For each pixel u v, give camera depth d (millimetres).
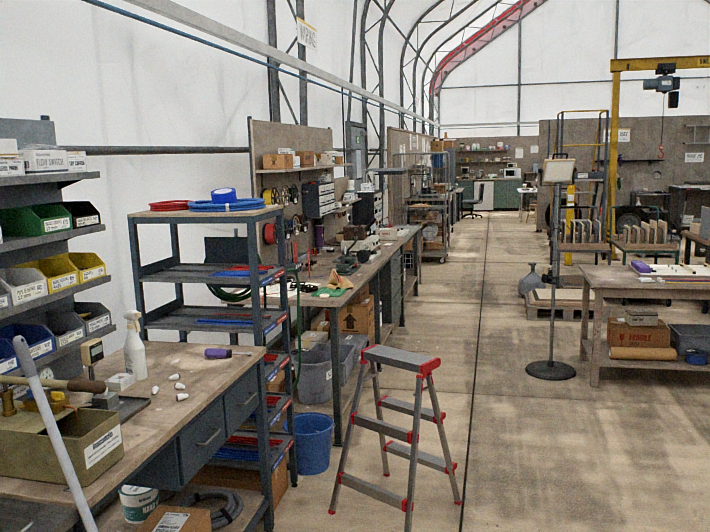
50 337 1898
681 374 4443
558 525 2702
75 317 2059
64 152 1990
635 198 11368
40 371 1576
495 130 17336
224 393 2202
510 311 6359
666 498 2872
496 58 16947
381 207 7006
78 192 2802
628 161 11692
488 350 5139
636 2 15855
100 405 1876
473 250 10326
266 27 5068
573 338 5387
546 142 11974
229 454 2828
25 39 2455
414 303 6821
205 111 4035
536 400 4079
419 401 2612
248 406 2437
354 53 8253
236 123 4532
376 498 2687
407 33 11924
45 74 2571
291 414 3015
